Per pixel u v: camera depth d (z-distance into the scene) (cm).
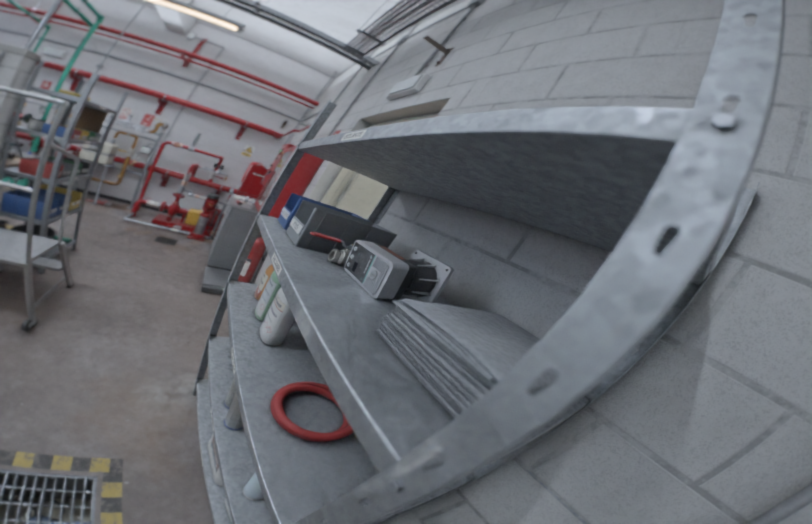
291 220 78.5
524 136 18.0
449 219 80.0
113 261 191.2
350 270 59.4
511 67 76.4
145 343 132.4
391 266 47.6
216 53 270.7
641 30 40.0
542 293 53.0
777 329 21.0
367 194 207.1
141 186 335.8
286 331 70.1
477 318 38.3
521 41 75.2
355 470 40.7
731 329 26.2
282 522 25.7
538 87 65.7
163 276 210.1
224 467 53.3
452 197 67.7
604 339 10.3
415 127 29.0
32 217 75.9
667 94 37.4
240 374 55.0
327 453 42.8
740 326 25.3
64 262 120.0
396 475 15.6
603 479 30.3
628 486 26.9
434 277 53.5
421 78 118.1
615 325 10.2
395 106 137.9
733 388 23.2
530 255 57.5
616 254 11.0
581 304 11.6
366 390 23.8
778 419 16.5
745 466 16.6
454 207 79.9
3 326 81.0
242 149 376.5
